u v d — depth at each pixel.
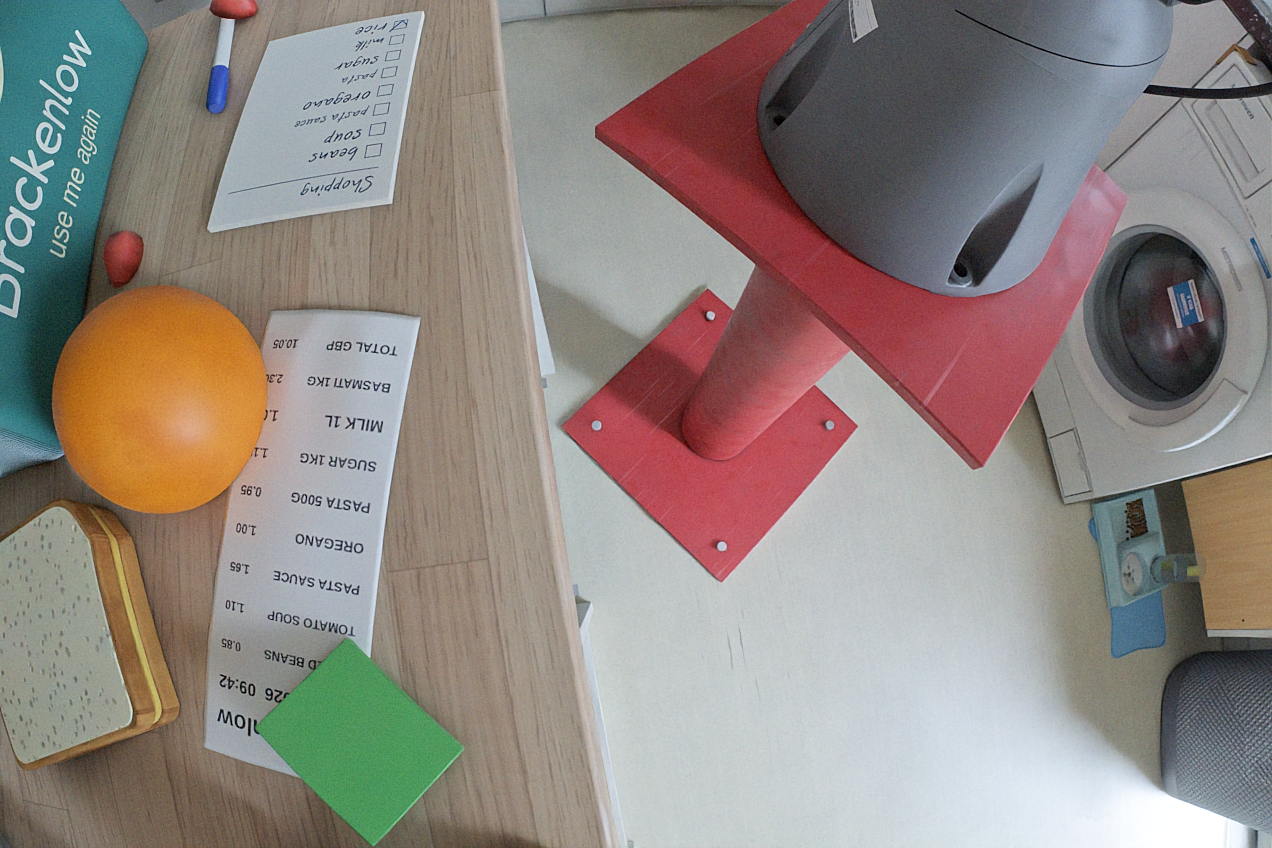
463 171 0.261
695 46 1.455
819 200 0.328
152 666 0.188
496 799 0.193
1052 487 1.157
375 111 0.266
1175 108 0.628
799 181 0.334
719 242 1.284
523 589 0.214
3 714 0.158
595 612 1.077
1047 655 1.058
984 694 1.038
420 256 0.248
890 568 1.107
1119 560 1.059
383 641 0.207
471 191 0.258
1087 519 1.138
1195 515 0.979
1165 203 0.683
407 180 0.259
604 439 1.149
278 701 0.198
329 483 0.219
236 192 0.253
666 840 0.963
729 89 0.372
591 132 1.358
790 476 1.138
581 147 1.345
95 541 0.184
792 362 0.612
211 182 0.260
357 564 0.214
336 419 0.225
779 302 0.534
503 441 0.228
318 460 0.221
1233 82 0.496
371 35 0.282
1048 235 0.301
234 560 0.211
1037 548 1.120
